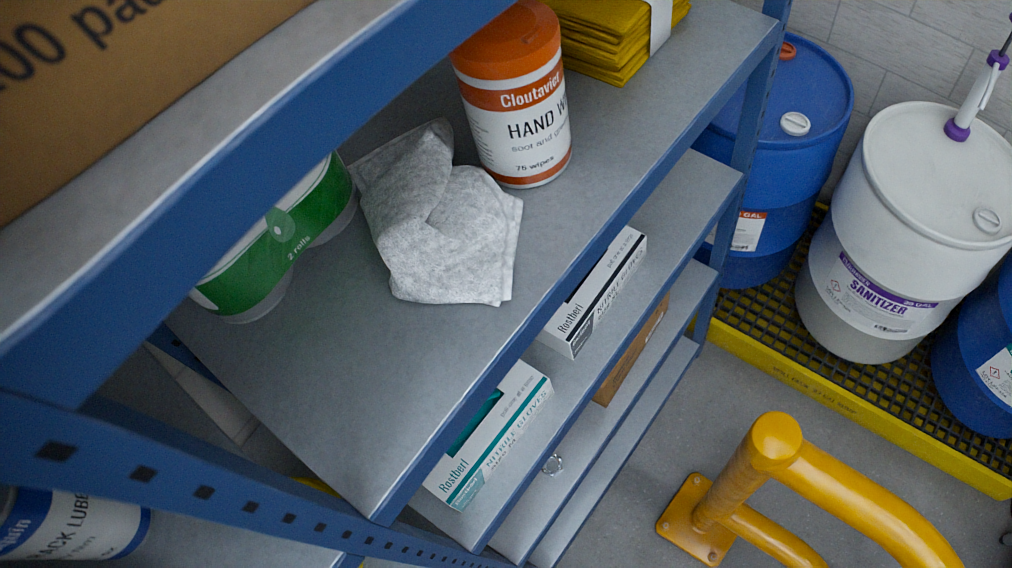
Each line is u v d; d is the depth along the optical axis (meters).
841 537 1.761
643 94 0.767
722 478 1.131
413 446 0.527
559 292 0.632
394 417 0.540
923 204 1.339
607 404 1.339
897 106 1.478
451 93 0.763
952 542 1.746
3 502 0.342
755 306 2.161
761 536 1.398
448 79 0.777
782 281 2.218
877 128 1.460
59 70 0.182
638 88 0.773
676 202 1.152
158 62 0.211
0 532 0.342
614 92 0.768
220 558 0.459
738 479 1.016
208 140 0.216
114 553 0.434
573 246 0.644
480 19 0.314
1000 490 1.745
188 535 0.467
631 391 1.373
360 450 0.522
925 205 1.338
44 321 0.174
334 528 0.435
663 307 1.417
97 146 0.206
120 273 0.193
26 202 0.193
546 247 0.642
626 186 0.687
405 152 0.661
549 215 0.663
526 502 1.235
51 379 0.184
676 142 0.727
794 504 1.815
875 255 1.450
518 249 0.640
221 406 0.813
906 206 1.334
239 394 0.541
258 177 0.236
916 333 1.685
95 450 0.213
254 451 0.873
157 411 0.525
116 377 0.541
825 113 1.478
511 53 0.516
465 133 0.725
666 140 0.726
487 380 0.576
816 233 1.861
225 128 0.219
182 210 0.207
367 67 0.261
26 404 0.180
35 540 0.365
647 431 1.927
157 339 0.614
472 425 0.848
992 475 1.714
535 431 0.918
